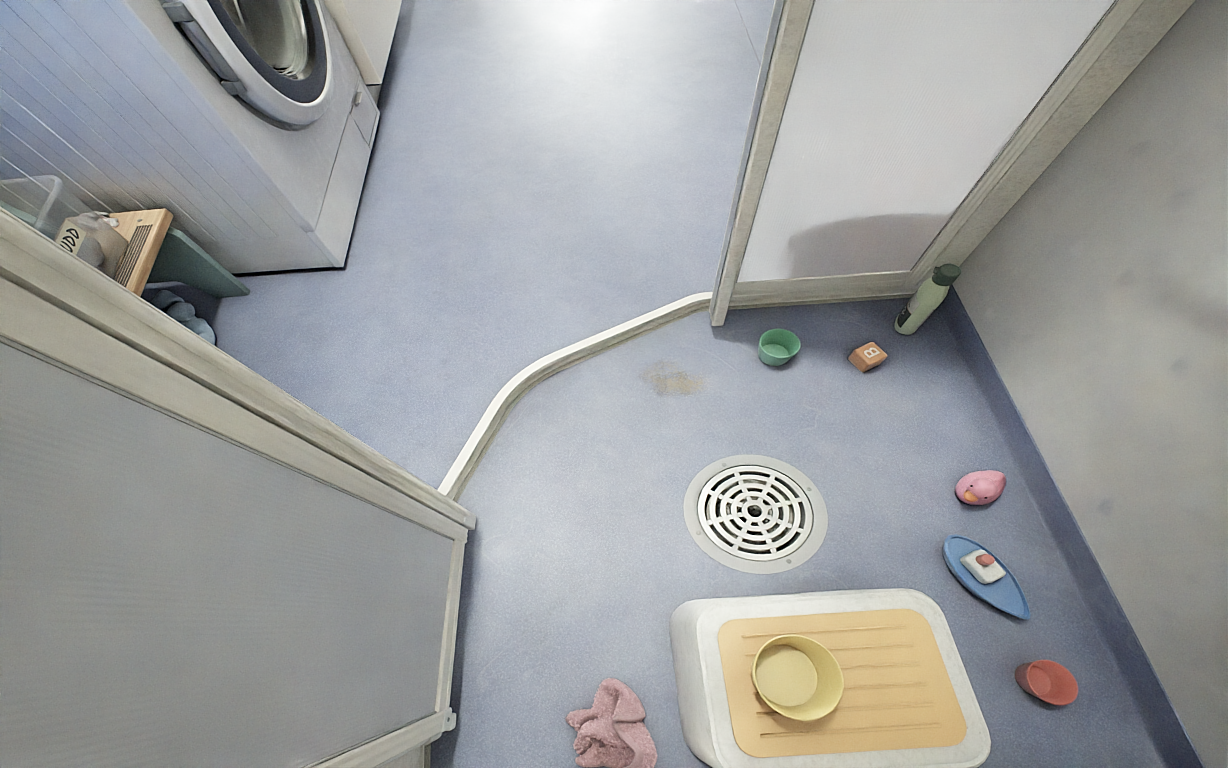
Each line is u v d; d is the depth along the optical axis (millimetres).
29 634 226
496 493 880
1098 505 724
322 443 440
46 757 229
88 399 257
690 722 639
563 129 1359
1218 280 555
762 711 547
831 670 529
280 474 394
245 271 1126
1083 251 709
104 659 257
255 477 368
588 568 817
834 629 585
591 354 1004
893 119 671
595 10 1654
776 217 824
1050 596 766
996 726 692
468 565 822
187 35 746
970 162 744
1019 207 810
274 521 384
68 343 245
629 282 1093
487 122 1387
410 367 1009
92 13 659
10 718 217
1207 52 545
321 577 437
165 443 298
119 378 267
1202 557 598
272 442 380
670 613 782
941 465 874
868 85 626
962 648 742
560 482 888
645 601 792
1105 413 700
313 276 1137
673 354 1005
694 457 906
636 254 1132
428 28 1640
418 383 991
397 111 1427
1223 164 541
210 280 1063
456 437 932
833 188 775
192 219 981
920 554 808
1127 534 686
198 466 320
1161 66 590
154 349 288
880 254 926
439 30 1631
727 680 564
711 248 1132
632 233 1163
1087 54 601
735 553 824
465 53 1559
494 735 710
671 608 786
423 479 894
